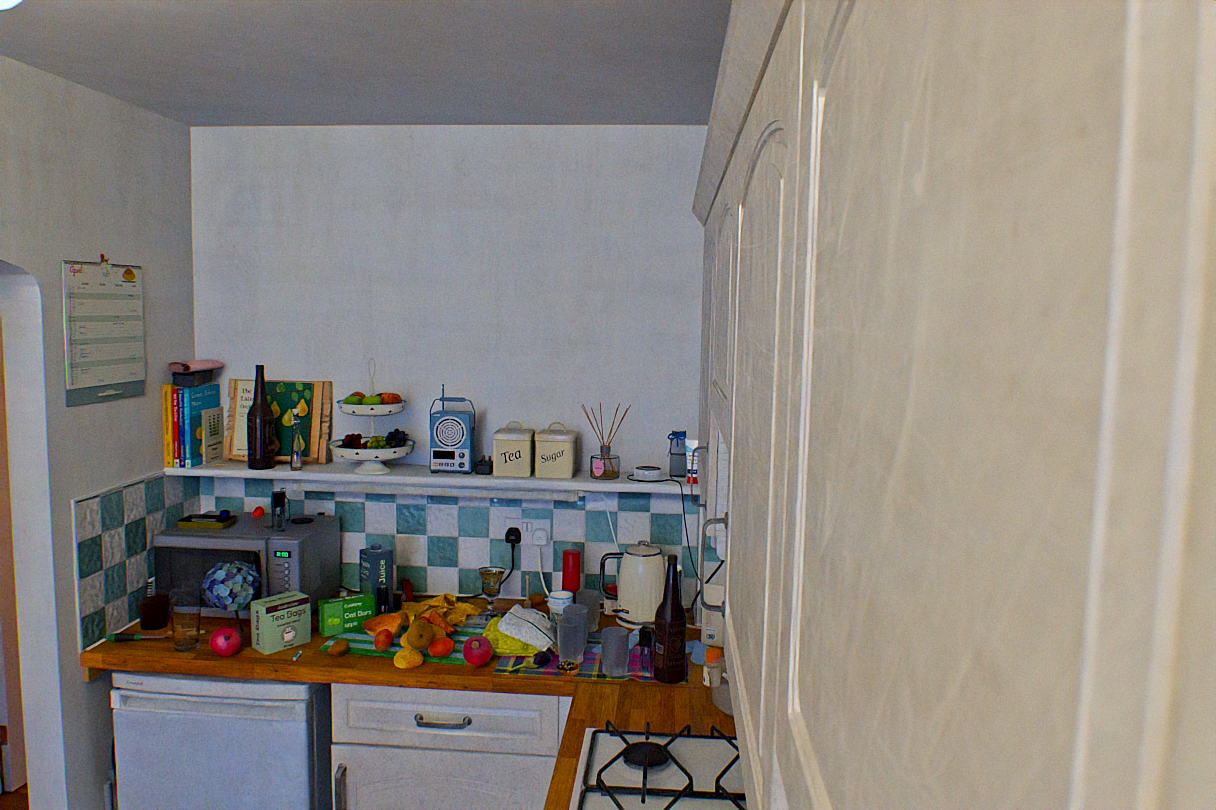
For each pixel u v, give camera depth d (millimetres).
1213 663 132
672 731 1934
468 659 2250
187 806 2332
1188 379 150
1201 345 149
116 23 1736
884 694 332
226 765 2310
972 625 239
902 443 318
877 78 371
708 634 2438
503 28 1747
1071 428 183
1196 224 148
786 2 674
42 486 2165
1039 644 196
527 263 2713
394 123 2677
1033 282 205
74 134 2218
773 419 723
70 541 2247
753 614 831
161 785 2332
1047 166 198
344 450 2555
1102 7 173
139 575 2541
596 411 2740
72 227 2223
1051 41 197
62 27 1762
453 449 2638
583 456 2757
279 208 2761
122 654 2285
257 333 2806
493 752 2252
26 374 2141
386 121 2649
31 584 2194
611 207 2676
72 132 2210
